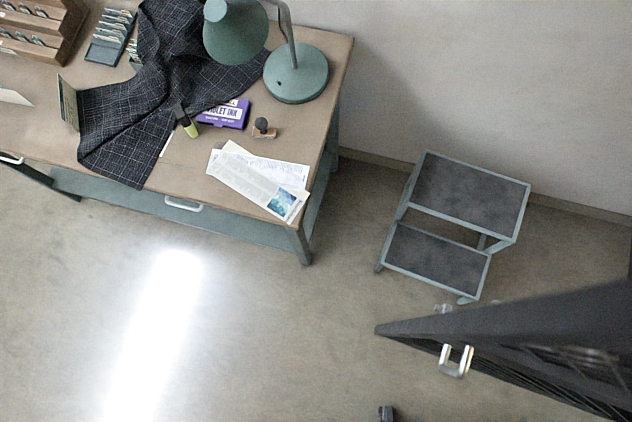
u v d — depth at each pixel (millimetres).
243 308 1920
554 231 1935
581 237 1922
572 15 965
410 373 1818
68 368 1895
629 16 927
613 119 1267
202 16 1169
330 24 1215
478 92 1323
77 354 1908
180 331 1910
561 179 1700
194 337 1900
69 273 2001
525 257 1913
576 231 1930
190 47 1127
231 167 1120
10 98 1176
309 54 1162
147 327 1921
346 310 1895
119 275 1987
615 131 1318
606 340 281
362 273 1932
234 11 789
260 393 1829
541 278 1887
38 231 2060
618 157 1446
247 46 829
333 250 1964
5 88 1211
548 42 1058
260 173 1111
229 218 1793
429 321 782
